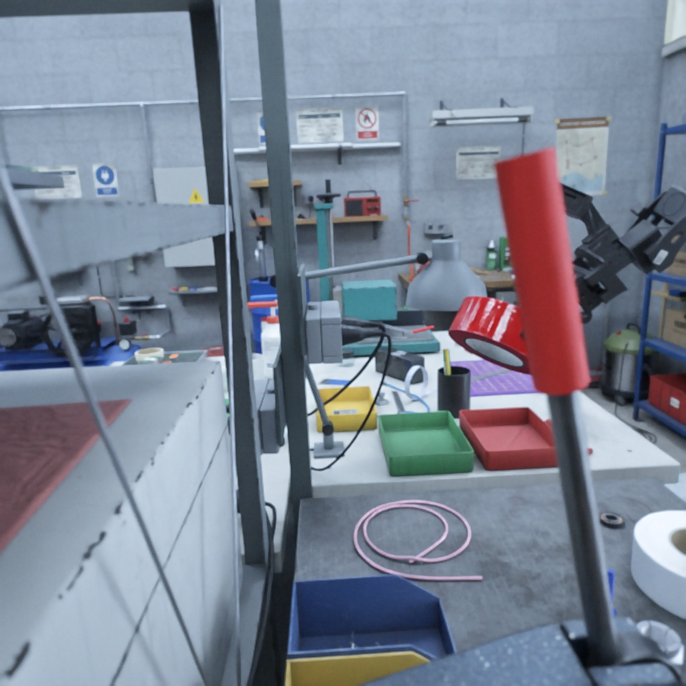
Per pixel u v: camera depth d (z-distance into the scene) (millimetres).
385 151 3588
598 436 1073
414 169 3624
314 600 587
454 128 3569
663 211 594
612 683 259
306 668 480
